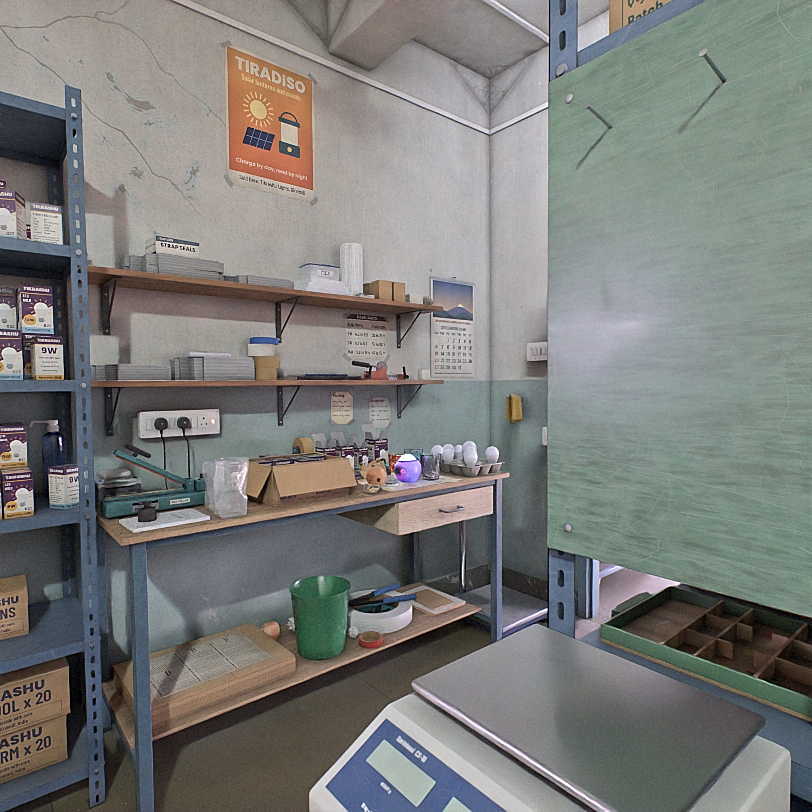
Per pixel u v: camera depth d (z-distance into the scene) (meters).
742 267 0.481
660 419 0.542
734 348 0.488
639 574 3.315
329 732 1.834
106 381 1.677
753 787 0.395
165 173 1.978
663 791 0.361
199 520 1.516
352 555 2.550
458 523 2.995
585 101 0.594
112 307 1.880
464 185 2.953
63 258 1.585
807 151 0.442
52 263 1.647
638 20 0.566
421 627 2.220
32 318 1.515
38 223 1.502
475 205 3.012
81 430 1.473
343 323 2.483
